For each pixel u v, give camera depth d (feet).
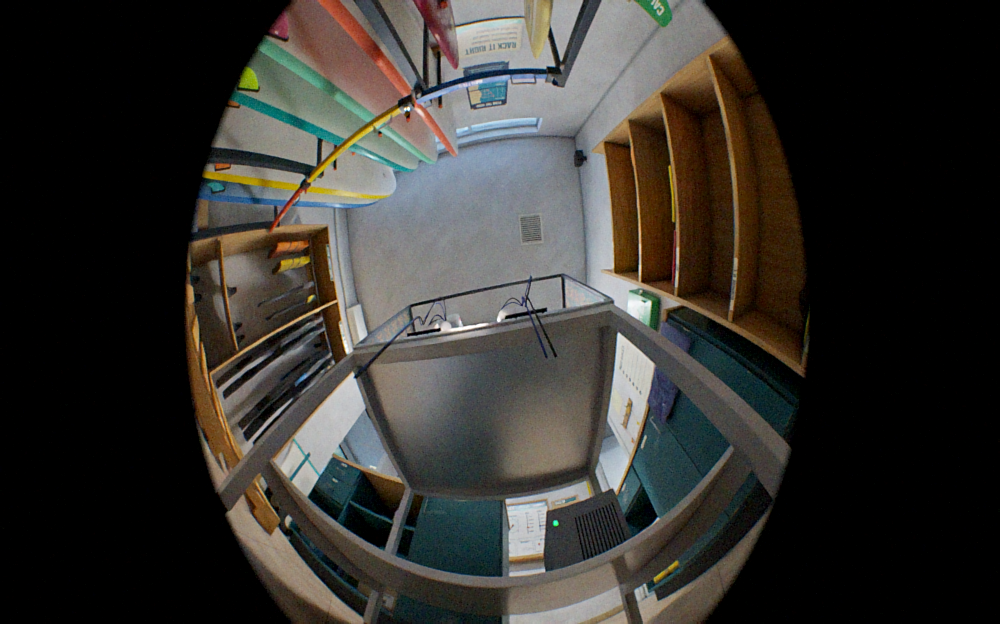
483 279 8.825
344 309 8.036
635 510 2.892
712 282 1.817
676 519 0.335
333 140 1.799
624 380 5.561
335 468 3.342
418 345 2.095
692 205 1.647
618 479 6.540
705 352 1.400
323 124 1.447
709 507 0.324
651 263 2.921
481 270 8.730
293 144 1.595
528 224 8.142
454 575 0.412
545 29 1.177
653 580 1.266
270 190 1.538
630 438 4.883
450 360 2.297
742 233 0.691
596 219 6.742
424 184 7.798
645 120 2.070
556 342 2.204
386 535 2.967
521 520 7.046
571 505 1.132
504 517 3.146
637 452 2.950
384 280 8.931
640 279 3.025
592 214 7.018
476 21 1.895
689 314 1.989
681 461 1.595
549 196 7.832
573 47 1.098
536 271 8.667
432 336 2.230
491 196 7.931
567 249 8.369
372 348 2.262
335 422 6.230
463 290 8.969
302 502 0.499
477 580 0.398
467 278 8.832
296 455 2.731
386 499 3.865
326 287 5.807
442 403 2.465
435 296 9.071
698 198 1.595
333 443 5.748
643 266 2.949
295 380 3.512
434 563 2.006
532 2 1.037
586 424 2.519
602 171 5.489
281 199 1.929
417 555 2.081
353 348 2.338
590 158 6.115
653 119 1.932
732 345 0.974
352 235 8.332
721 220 1.376
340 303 7.728
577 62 2.882
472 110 4.996
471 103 4.629
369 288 9.051
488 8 1.627
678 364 0.861
